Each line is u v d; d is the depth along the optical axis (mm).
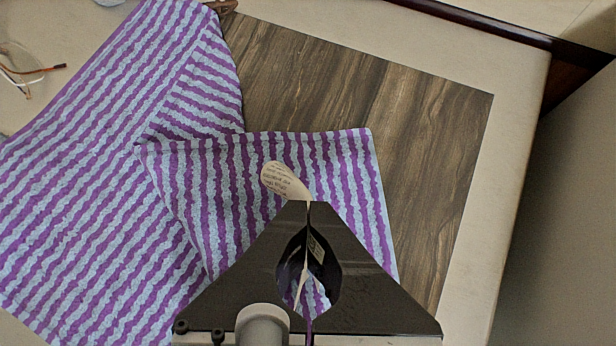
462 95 340
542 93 344
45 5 369
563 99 417
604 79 325
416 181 316
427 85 342
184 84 333
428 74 346
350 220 302
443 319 287
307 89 341
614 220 253
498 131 332
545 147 391
